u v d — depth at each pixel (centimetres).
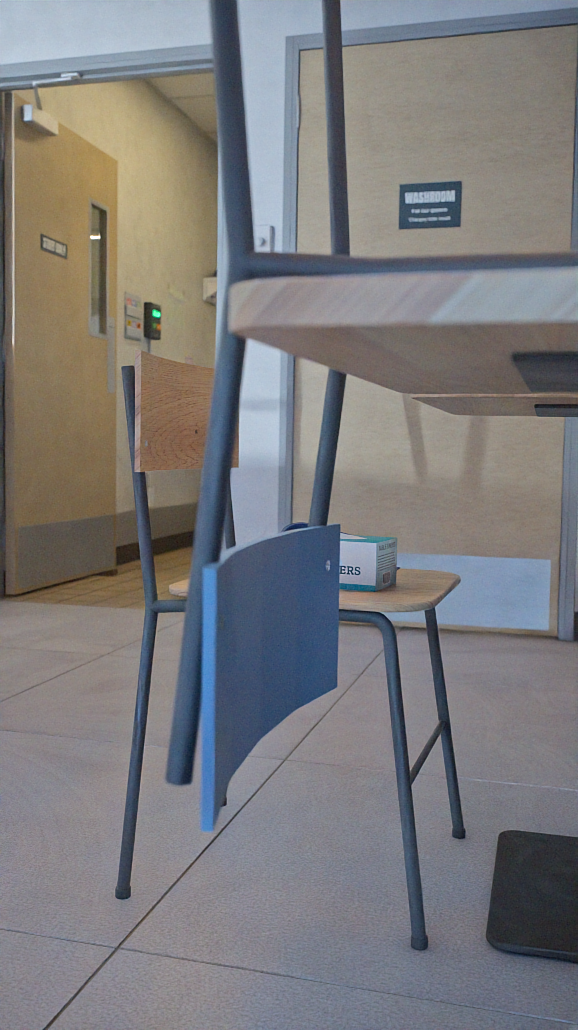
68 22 379.2
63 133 442.3
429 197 345.7
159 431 147.9
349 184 353.4
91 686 265.8
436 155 344.6
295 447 364.5
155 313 561.5
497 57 337.2
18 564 417.3
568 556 339.9
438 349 60.3
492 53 337.5
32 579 428.8
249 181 62.4
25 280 415.2
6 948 127.4
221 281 367.6
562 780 196.1
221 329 63.3
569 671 293.6
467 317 47.8
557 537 341.3
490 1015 114.1
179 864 153.8
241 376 63.7
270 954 127.0
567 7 330.6
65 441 453.7
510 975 122.9
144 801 180.7
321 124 354.8
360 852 159.5
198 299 641.0
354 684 273.0
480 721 237.8
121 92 521.0
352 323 49.4
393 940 131.1
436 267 60.2
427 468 351.9
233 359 63.0
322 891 145.3
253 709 79.9
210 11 61.3
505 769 202.3
